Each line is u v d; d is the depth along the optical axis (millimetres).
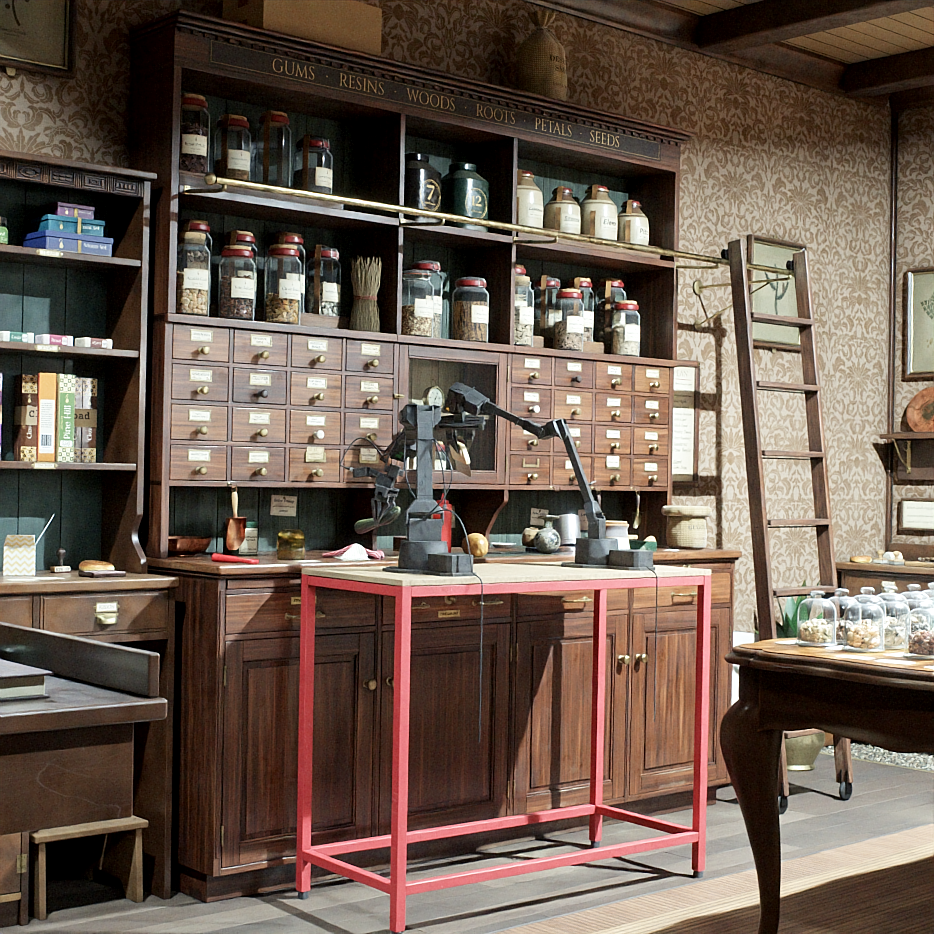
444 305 5256
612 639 5071
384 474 4510
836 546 6782
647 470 5607
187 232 4363
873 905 4186
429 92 4902
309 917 4003
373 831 4416
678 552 5240
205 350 4350
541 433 4533
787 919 4042
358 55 4672
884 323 7020
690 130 6123
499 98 5087
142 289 4281
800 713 3421
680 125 6080
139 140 4426
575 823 5027
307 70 4591
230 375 4441
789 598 6297
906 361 6952
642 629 5157
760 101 6418
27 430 4211
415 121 4939
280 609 4200
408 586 3835
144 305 4286
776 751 3514
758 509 5430
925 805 5522
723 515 6276
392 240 4852
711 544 6221
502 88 5056
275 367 4542
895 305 7038
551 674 4885
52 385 4136
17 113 4263
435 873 4473
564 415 5329
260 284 4766
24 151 4277
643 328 5785
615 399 5495
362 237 4967
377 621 4419
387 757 4448
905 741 3204
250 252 4485
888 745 3232
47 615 3904
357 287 4845
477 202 5091
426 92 4894
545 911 4102
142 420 4285
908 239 6992
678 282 6079
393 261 4846
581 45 5720
